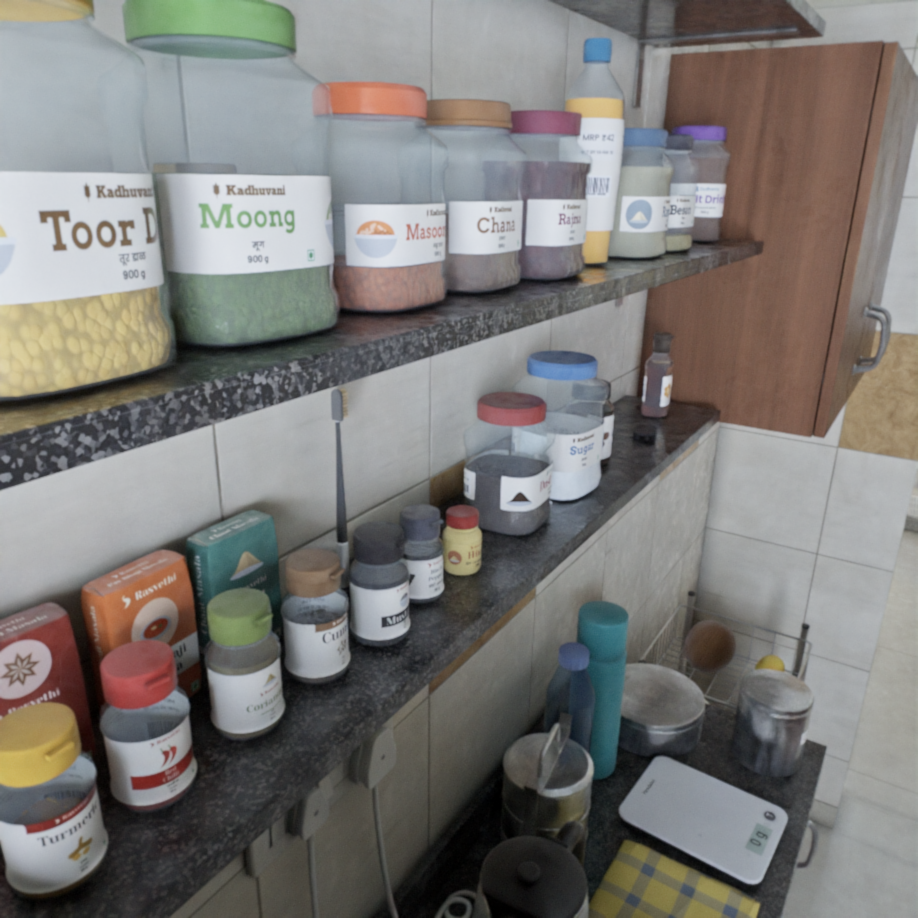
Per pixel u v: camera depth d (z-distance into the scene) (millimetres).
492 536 842
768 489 2083
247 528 592
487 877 857
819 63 1159
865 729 2674
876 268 1502
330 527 754
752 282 1296
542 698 1351
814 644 2135
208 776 501
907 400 1847
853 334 1376
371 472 793
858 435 1926
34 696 467
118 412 303
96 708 564
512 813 1158
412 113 492
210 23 364
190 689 573
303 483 708
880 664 3038
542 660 1314
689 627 1912
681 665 1816
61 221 297
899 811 2327
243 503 648
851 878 2100
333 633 580
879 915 1995
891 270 1790
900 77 1208
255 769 507
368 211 487
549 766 1071
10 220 283
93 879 426
